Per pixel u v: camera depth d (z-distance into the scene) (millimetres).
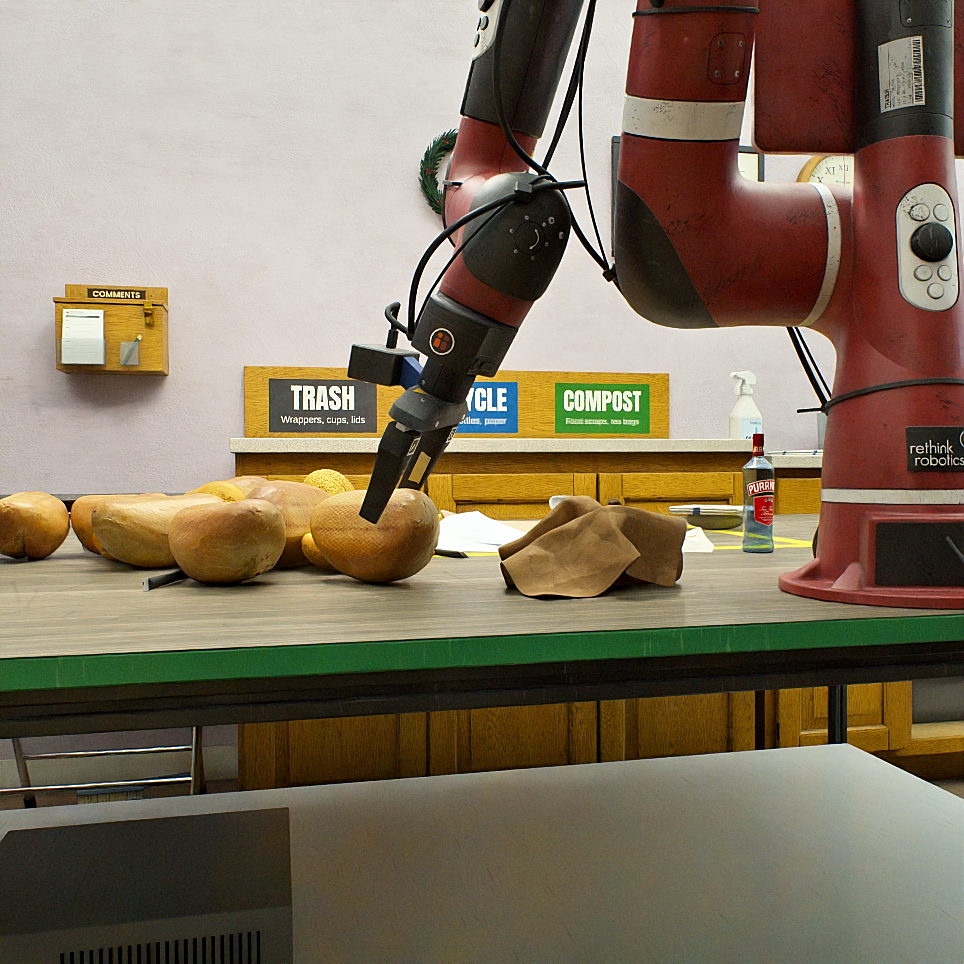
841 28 820
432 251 773
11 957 996
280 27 2549
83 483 2458
